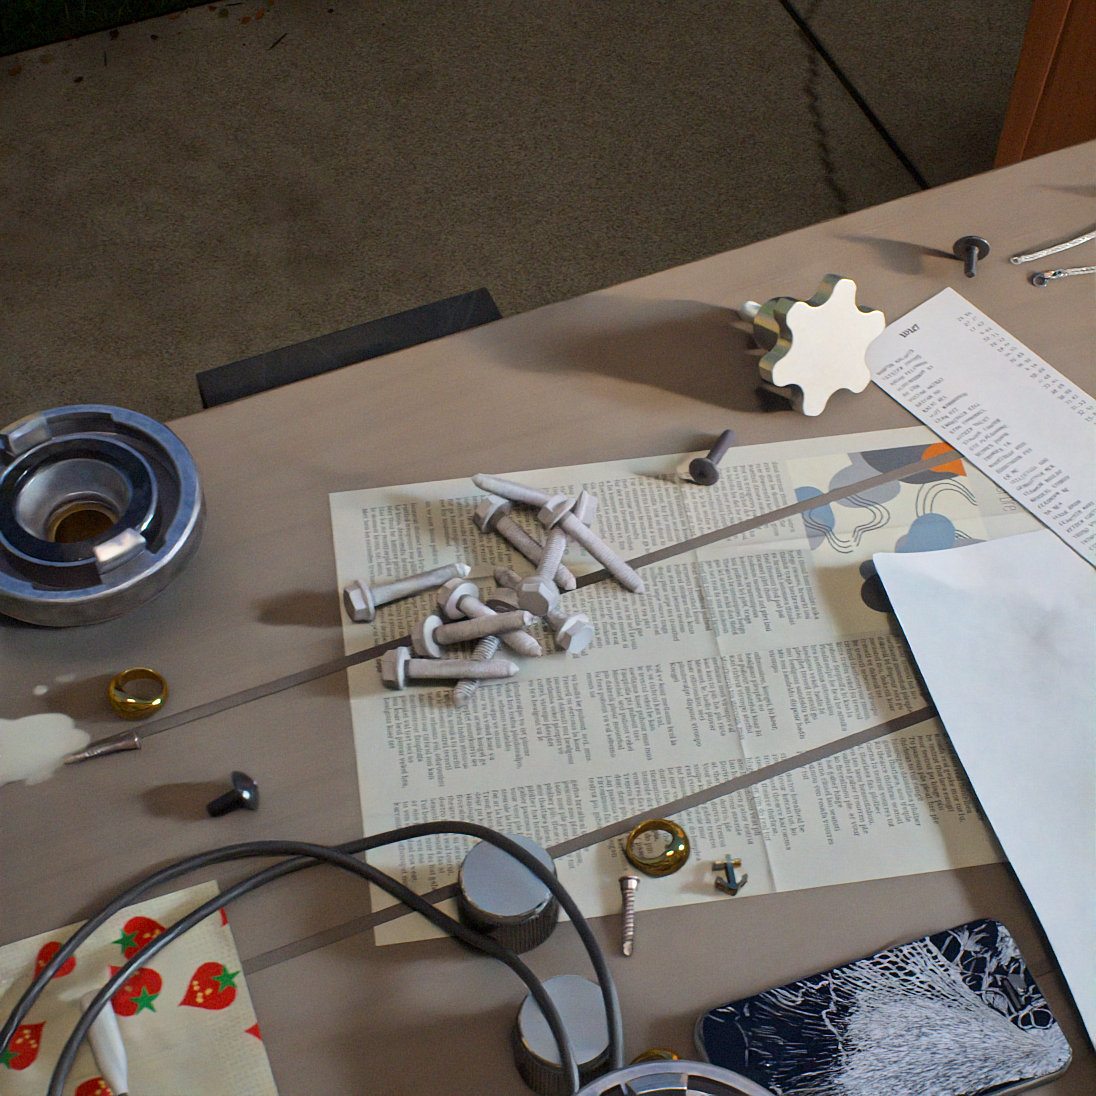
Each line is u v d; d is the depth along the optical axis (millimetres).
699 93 2440
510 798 760
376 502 844
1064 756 770
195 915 724
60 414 798
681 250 2281
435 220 2309
